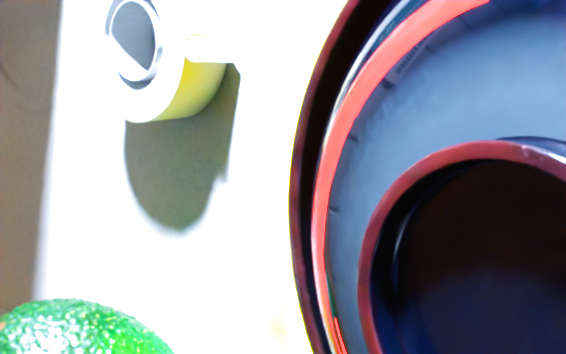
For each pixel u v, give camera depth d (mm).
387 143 128
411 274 122
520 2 113
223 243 289
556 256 105
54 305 270
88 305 276
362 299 121
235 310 289
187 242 303
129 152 322
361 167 133
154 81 274
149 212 317
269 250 271
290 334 269
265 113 264
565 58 106
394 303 124
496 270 112
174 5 262
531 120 109
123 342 267
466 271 115
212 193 290
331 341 150
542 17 110
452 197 115
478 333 115
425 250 119
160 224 314
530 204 107
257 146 269
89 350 259
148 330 285
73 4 336
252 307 283
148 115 278
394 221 118
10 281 406
